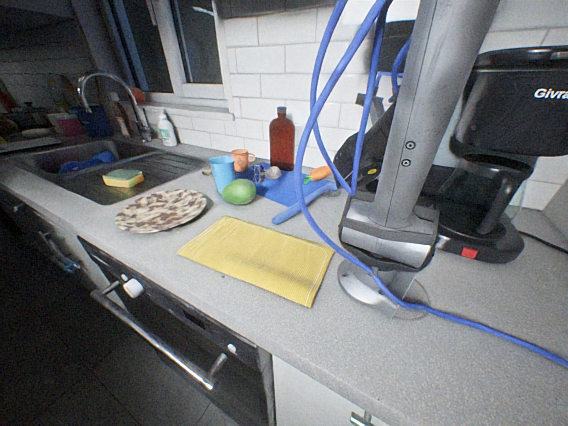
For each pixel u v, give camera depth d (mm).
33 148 982
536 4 414
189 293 339
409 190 219
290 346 269
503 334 276
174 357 433
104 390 942
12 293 1359
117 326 1185
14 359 1043
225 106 1010
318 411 424
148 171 779
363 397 233
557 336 282
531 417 214
